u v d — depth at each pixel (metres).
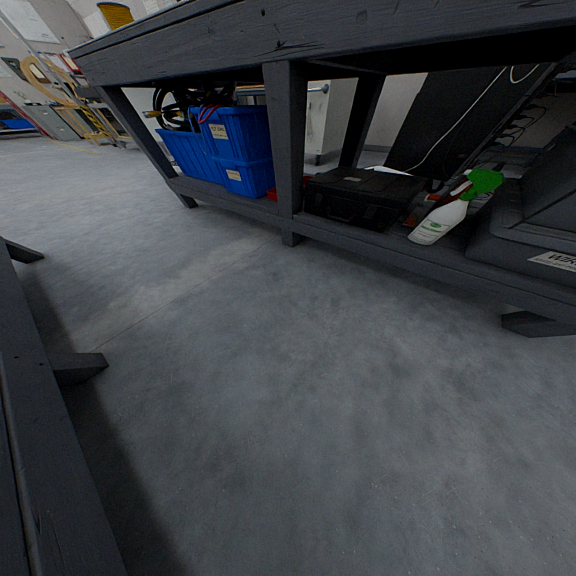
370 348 0.591
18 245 0.908
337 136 2.105
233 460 0.412
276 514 0.357
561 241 0.361
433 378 0.524
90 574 0.222
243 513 0.359
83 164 2.519
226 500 0.371
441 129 1.157
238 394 0.505
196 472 0.400
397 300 0.728
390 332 0.630
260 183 0.827
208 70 0.458
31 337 0.471
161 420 0.467
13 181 2.003
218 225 1.199
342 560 0.320
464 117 1.060
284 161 0.560
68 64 3.913
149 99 1.367
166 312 0.708
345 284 0.796
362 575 0.310
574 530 0.338
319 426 0.452
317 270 0.865
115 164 2.483
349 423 0.455
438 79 1.020
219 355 0.584
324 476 0.392
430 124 1.173
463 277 0.546
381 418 0.461
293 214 0.757
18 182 1.973
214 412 0.477
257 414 0.472
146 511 0.363
